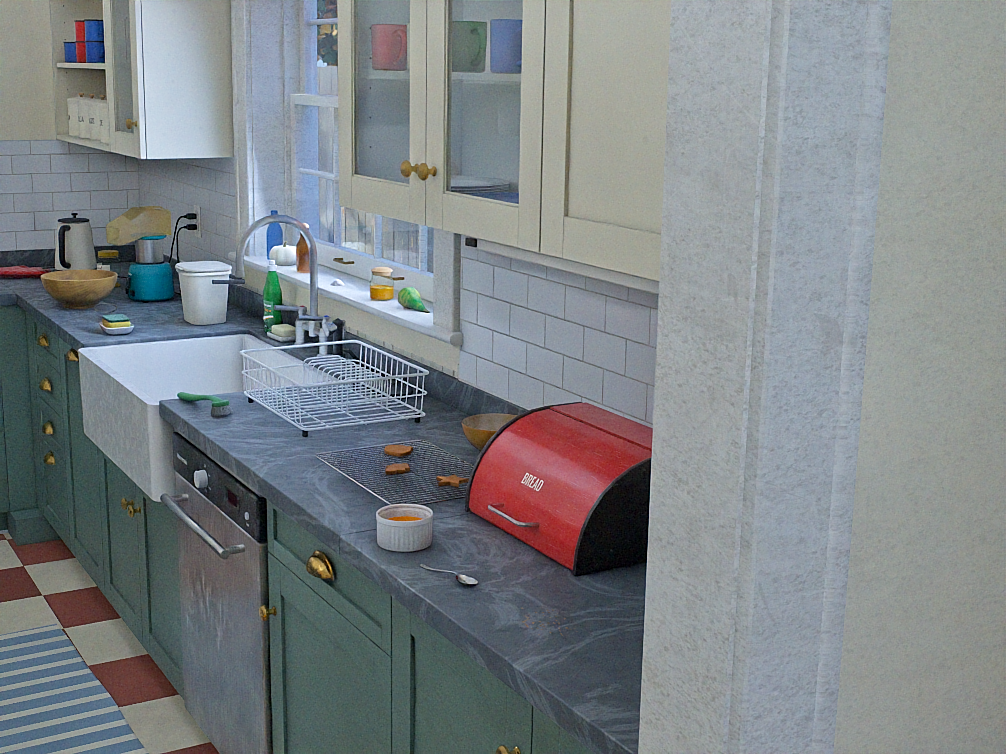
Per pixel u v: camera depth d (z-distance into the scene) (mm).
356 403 3238
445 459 2820
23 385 4911
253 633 2937
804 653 1253
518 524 2315
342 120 2955
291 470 2778
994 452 1363
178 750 3481
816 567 1238
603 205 2140
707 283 1204
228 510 2990
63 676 3871
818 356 1186
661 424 1284
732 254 1171
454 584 2184
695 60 1188
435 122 2583
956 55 1224
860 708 1338
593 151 2150
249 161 4402
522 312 3004
